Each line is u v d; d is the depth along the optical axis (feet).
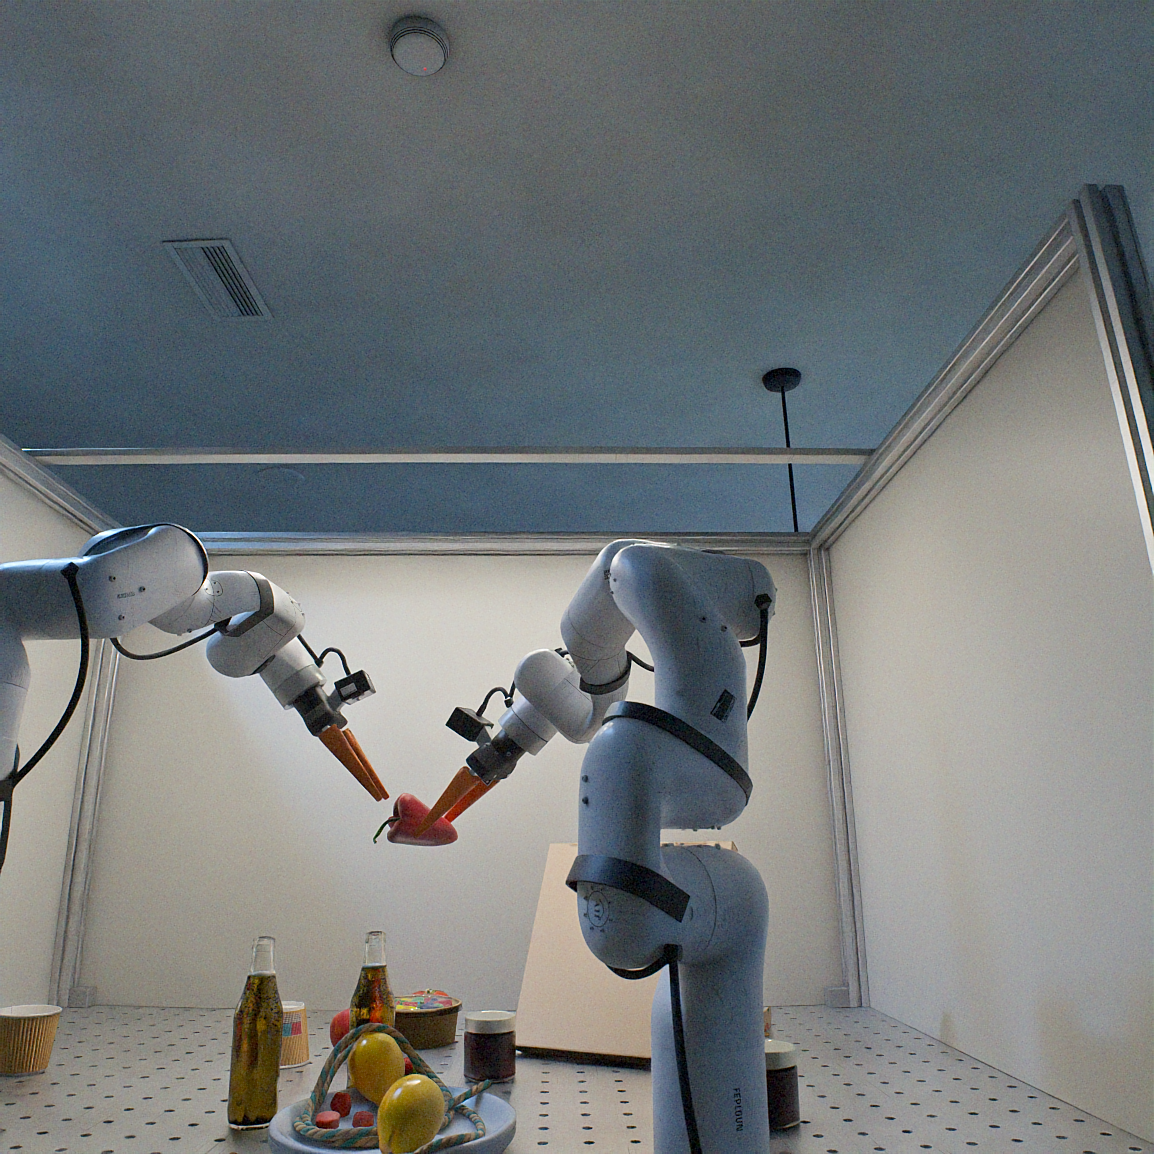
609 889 2.169
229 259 6.967
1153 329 2.743
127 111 5.507
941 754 4.406
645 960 2.135
